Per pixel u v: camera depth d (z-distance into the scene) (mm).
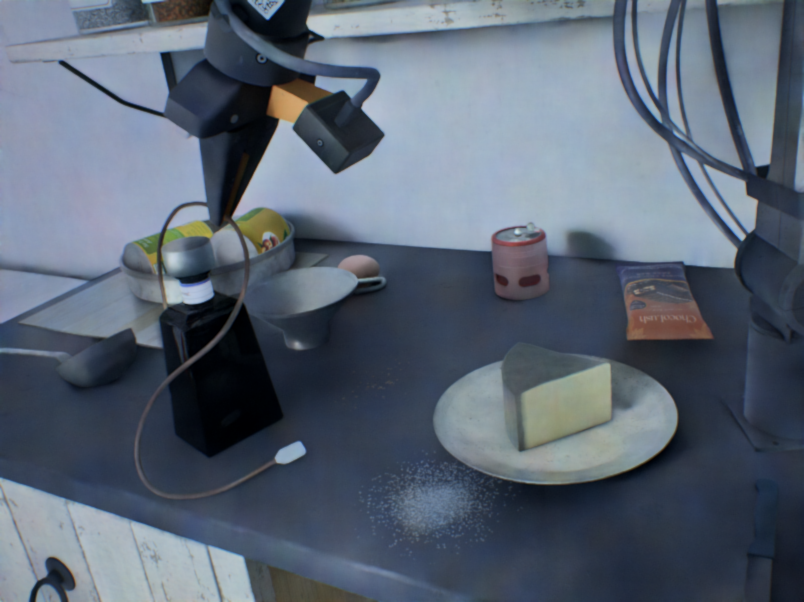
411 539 549
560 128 947
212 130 492
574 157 953
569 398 617
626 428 631
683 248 933
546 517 553
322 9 878
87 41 918
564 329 817
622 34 491
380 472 626
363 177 1113
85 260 1497
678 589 479
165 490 638
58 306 1051
